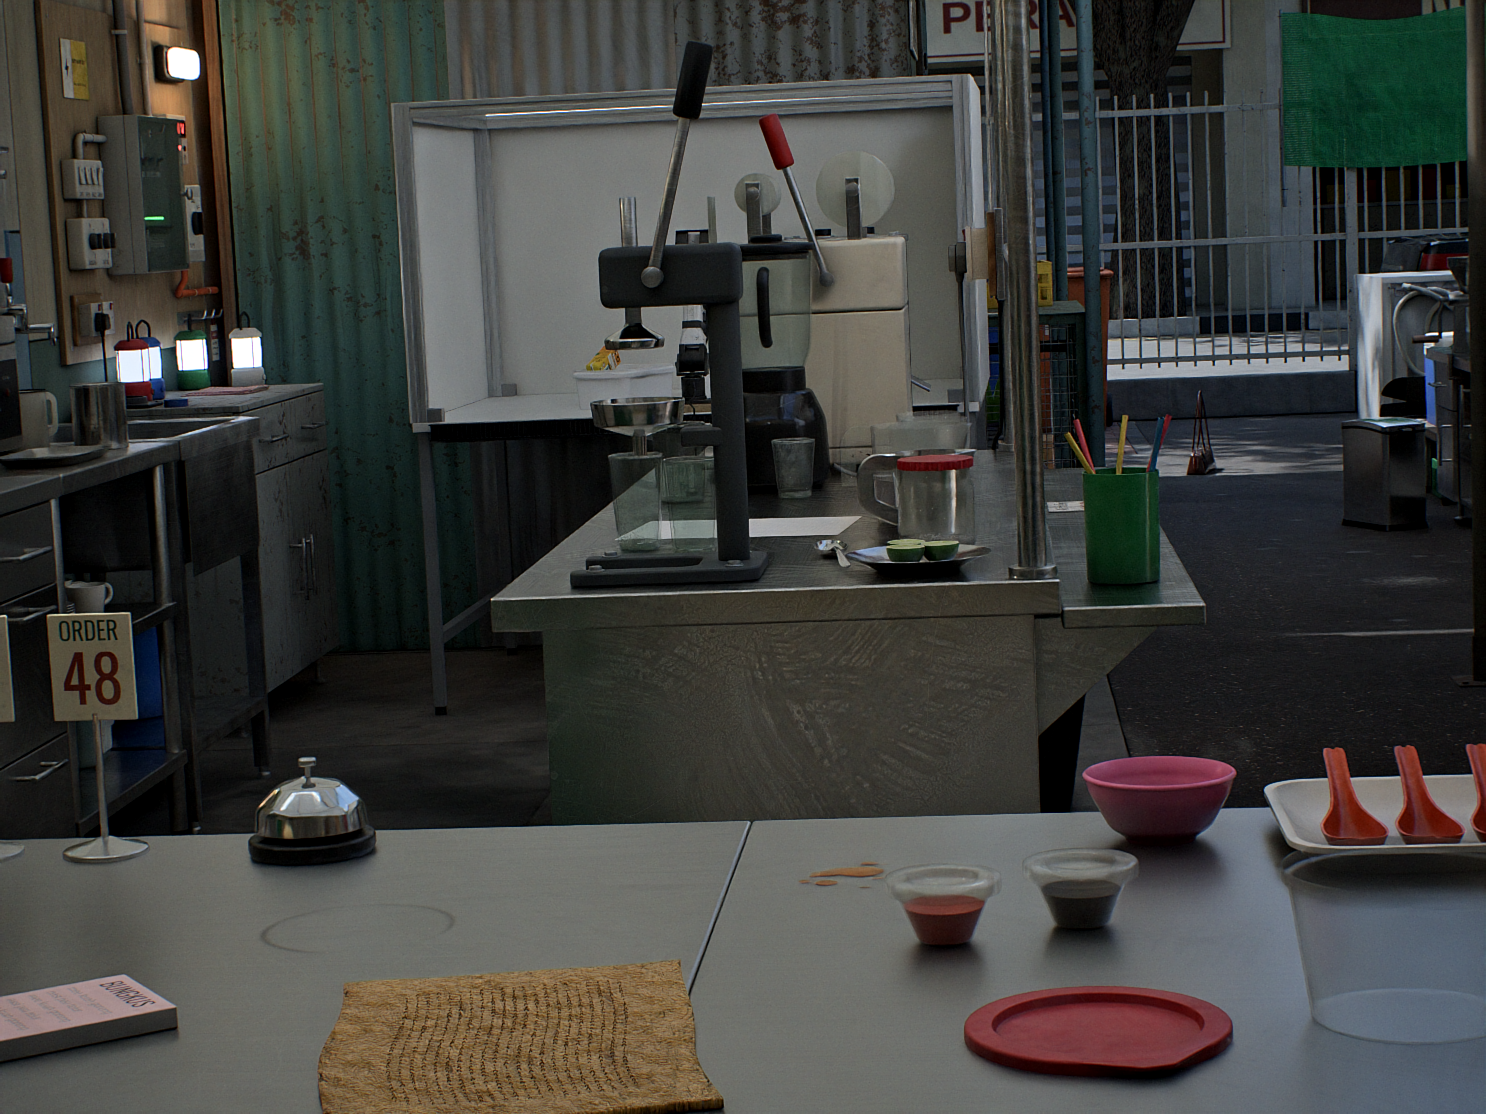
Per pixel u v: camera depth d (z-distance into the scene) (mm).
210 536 6118
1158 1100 1308
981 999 1488
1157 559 3271
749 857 1844
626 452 8381
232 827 6082
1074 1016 1442
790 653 3139
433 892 1786
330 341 8425
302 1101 1366
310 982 1584
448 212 7796
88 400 5680
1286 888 1696
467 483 8432
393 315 8389
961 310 4472
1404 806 1797
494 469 8414
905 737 3139
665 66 8235
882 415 4442
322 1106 1340
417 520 8465
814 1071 1376
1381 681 7237
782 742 3152
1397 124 15870
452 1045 1435
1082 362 8308
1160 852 1805
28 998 1531
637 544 3588
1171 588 3208
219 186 8379
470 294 8056
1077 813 1931
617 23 8223
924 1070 1370
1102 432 8258
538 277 8244
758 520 3799
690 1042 1417
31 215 6900
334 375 8433
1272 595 8882
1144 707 7021
